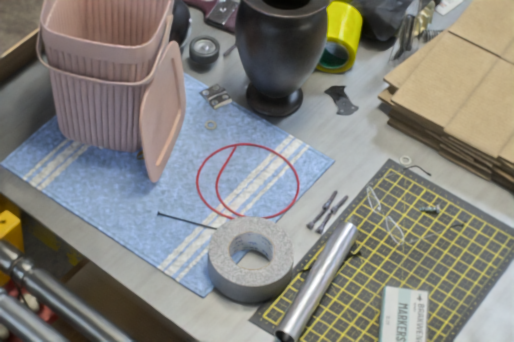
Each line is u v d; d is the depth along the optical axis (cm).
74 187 247.2
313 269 234.4
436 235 245.5
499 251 244.1
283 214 246.5
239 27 246.5
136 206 245.3
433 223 247.2
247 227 237.5
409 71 262.9
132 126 244.8
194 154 253.9
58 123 252.2
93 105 241.5
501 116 255.8
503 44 268.1
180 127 256.5
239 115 260.7
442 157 257.7
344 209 248.0
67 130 249.8
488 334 232.9
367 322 232.7
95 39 255.2
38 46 235.2
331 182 252.2
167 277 236.4
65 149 252.7
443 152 257.5
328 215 246.3
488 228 247.2
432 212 248.8
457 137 252.1
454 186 253.4
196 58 265.3
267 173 252.0
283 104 261.1
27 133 255.1
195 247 240.3
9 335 248.0
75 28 251.3
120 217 243.5
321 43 247.2
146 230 242.0
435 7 283.5
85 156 251.9
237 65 269.6
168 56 242.6
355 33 266.3
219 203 246.9
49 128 255.7
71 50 230.8
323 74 269.5
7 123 256.4
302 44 243.5
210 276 235.5
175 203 246.3
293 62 246.0
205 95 262.5
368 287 237.4
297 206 248.1
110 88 236.7
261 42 243.4
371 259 241.2
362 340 230.3
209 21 275.3
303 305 229.1
